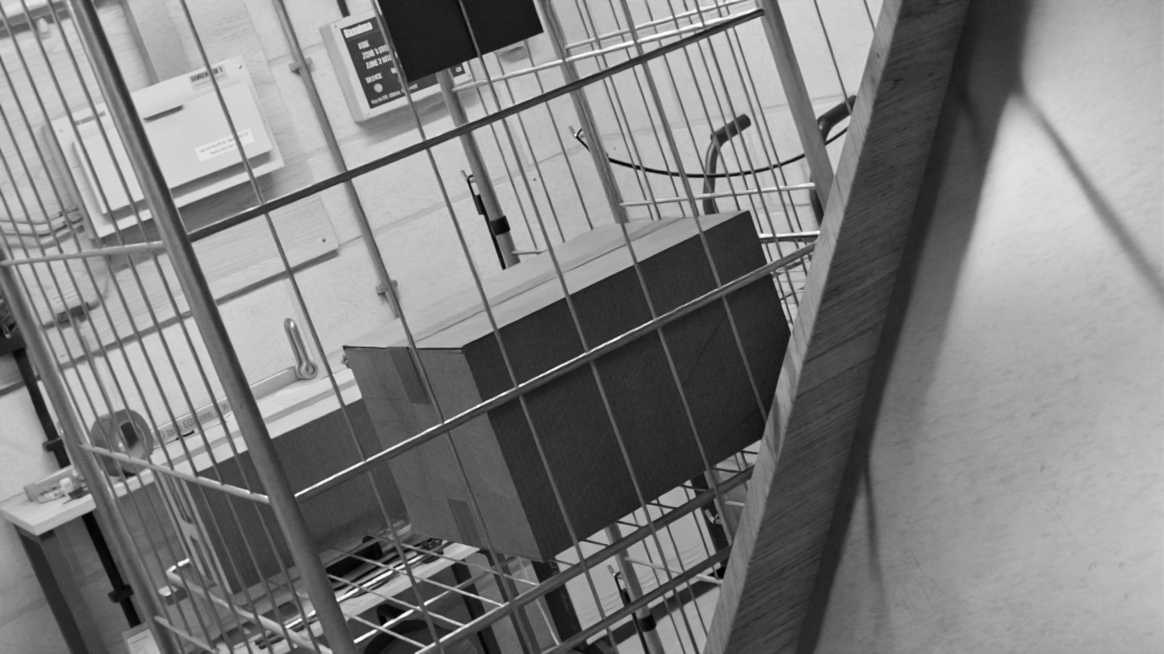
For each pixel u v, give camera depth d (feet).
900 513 5.298
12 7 11.133
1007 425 5.028
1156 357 4.629
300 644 5.832
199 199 12.009
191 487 6.515
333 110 12.574
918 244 5.658
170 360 5.403
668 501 13.282
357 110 12.501
